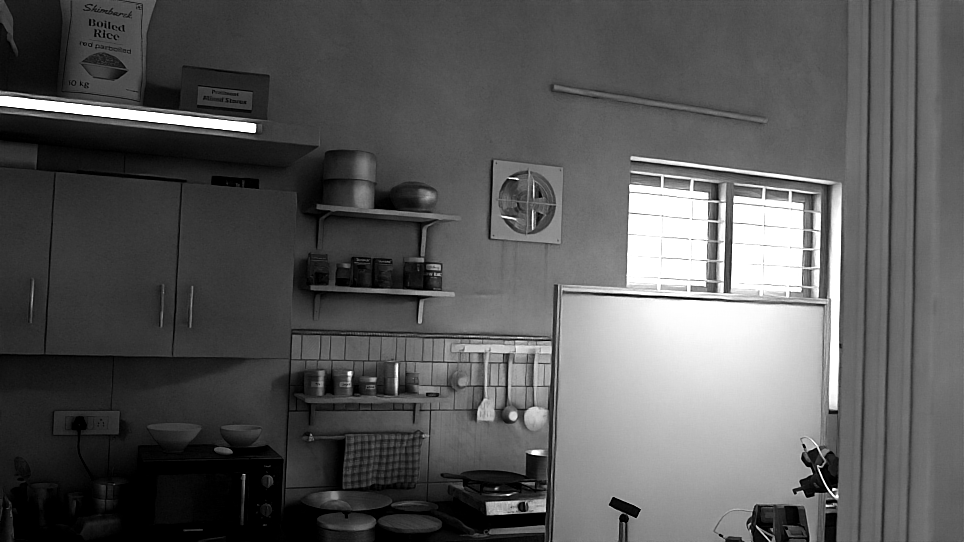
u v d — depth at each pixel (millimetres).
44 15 3212
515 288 3929
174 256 3068
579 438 2969
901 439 293
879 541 297
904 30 300
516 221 3923
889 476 296
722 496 3201
